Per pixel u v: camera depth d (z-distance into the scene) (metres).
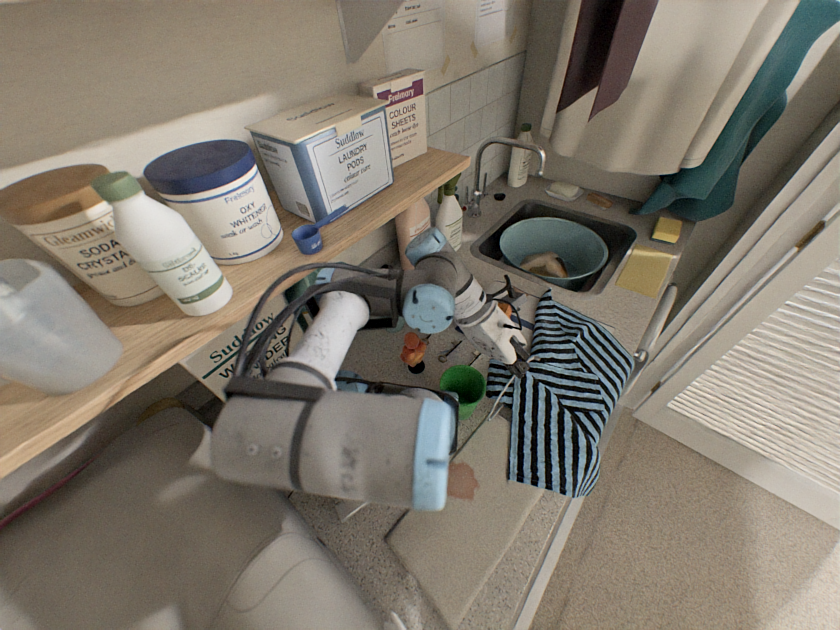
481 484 0.550
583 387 0.647
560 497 0.537
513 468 0.558
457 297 0.472
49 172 0.367
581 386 0.648
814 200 0.744
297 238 0.472
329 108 0.505
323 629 0.281
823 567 1.114
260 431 0.221
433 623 0.447
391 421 0.217
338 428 0.216
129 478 0.381
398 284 0.387
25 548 0.340
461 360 0.734
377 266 0.959
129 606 0.338
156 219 0.319
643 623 1.051
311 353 0.296
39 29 0.353
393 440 0.208
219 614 0.313
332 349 0.312
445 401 0.445
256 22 0.493
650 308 0.797
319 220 0.511
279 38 0.525
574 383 0.653
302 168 0.449
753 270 0.904
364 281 0.393
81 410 0.324
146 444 0.403
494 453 0.582
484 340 0.510
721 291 0.975
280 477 0.218
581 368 0.678
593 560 1.164
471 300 0.477
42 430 0.309
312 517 0.544
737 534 1.187
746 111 0.770
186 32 0.440
